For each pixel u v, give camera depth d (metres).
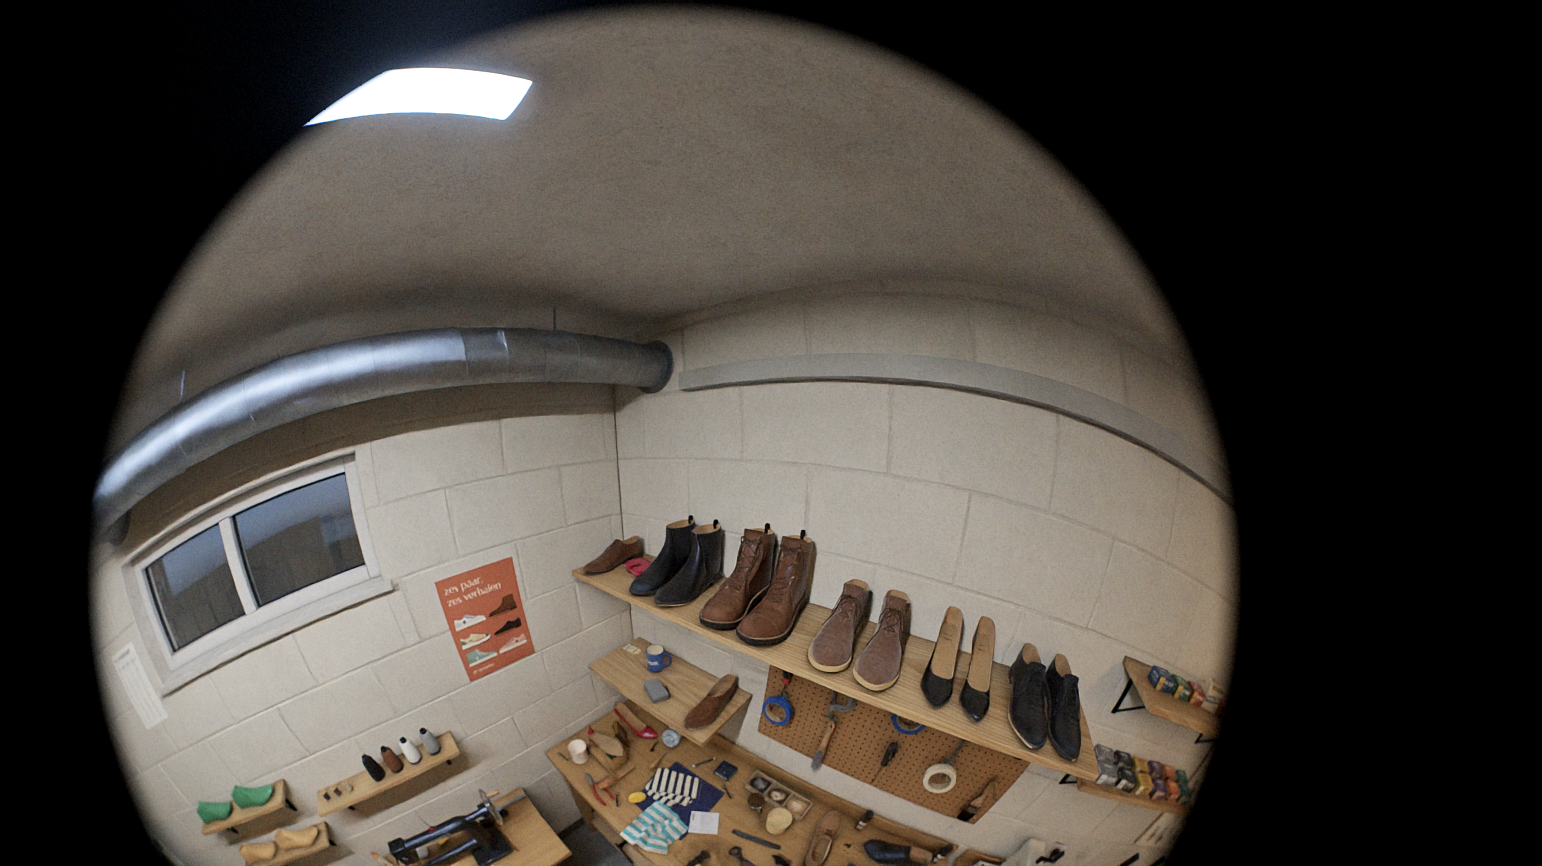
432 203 0.180
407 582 0.855
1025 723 0.333
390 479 0.741
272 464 0.429
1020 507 0.439
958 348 0.418
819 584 0.901
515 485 1.062
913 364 0.492
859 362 0.579
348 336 0.446
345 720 0.718
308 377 0.312
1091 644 0.317
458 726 1.075
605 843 1.661
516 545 1.129
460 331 0.539
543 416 1.058
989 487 0.487
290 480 0.527
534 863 0.965
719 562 1.088
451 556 0.954
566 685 1.454
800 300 0.633
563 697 1.452
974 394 0.438
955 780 0.608
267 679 0.484
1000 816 0.518
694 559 1.011
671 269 0.575
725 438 0.966
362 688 0.770
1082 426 0.246
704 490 1.092
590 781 1.256
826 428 0.739
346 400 0.429
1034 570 0.440
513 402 0.961
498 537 1.066
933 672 0.555
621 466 1.349
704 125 0.128
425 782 0.975
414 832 0.927
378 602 0.790
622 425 1.265
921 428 0.566
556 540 1.244
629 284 0.648
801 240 0.395
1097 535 0.281
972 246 0.194
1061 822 0.303
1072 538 0.342
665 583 1.068
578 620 1.418
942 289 0.369
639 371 0.948
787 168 0.194
